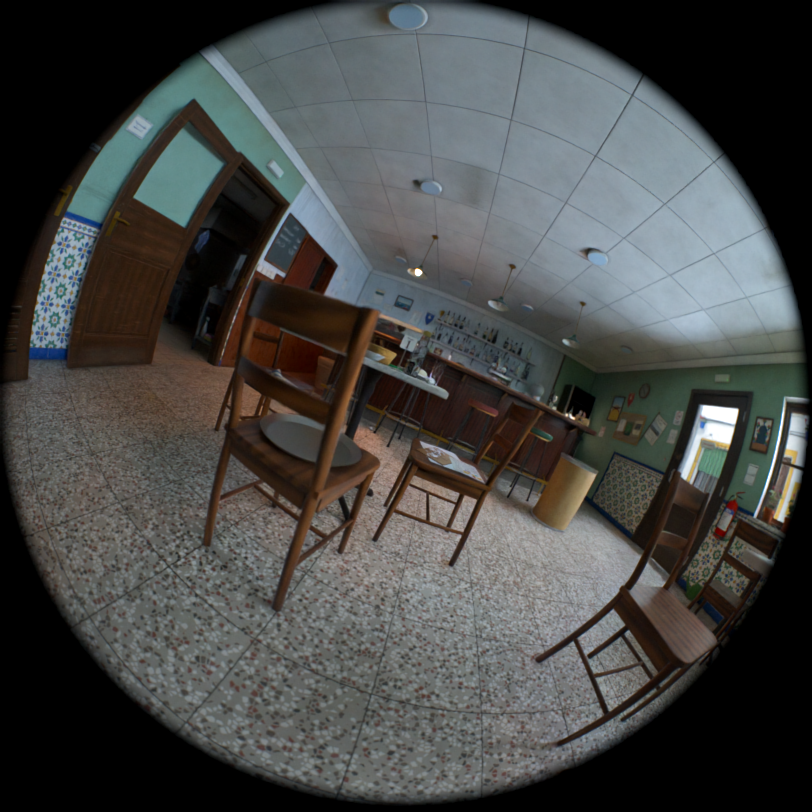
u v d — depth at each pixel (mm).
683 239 855
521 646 606
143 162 511
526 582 1055
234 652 318
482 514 1796
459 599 841
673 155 376
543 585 1047
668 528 1637
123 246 781
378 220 3051
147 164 552
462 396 3090
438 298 5202
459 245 2990
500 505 2112
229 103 752
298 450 647
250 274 2352
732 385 1222
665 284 1412
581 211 1391
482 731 251
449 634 639
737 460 970
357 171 2012
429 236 3057
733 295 754
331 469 638
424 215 2574
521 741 192
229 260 4561
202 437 1147
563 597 952
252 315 480
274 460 545
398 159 1687
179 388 1492
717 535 863
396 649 531
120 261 820
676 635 184
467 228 2515
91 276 628
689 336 1688
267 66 527
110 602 185
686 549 418
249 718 165
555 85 456
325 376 3771
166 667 162
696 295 1170
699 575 889
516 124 895
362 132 1388
